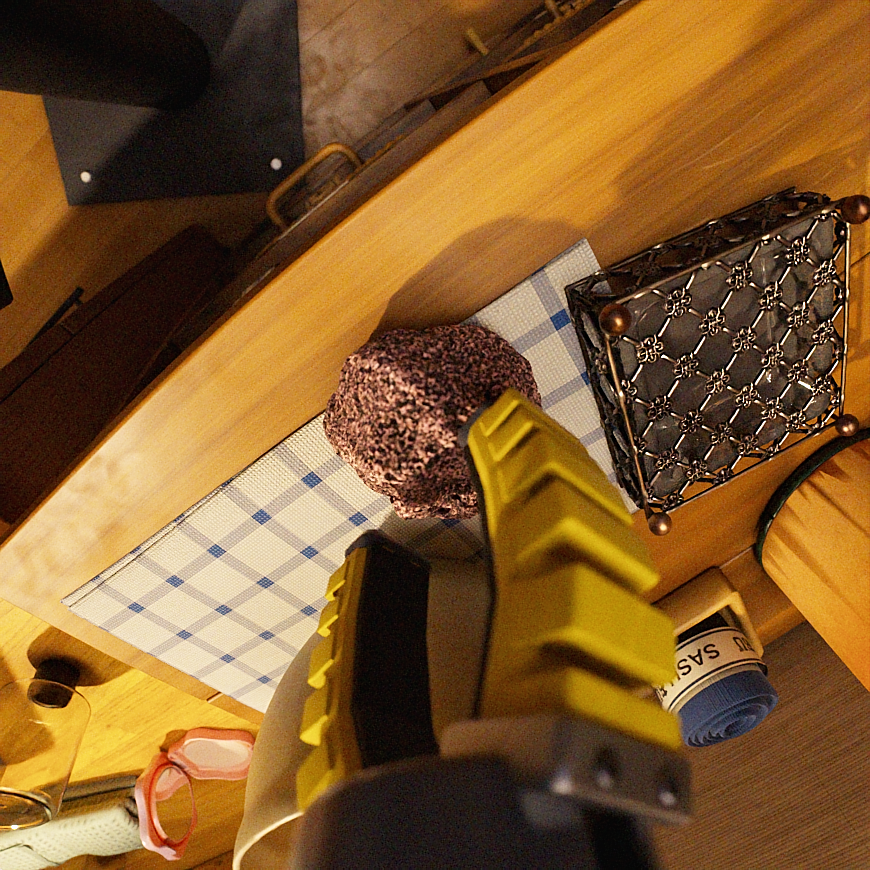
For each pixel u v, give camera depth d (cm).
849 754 29.5
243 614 23.5
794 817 29.1
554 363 19.4
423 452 13.8
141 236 91.1
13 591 20.5
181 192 87.6
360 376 14.7
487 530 9.2
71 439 36.2
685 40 14.2
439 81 80.8
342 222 15.7
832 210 15.3
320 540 21.9
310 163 50.5
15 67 32.9
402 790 5.3
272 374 17.8
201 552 21.0
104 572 20.8
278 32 77.1
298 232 40.7
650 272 16.3
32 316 93.9
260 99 82.2
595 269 17.7
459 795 5.1
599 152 15.8
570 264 17.5
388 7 79.1
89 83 44.1
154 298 59.5
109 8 40.9
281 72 80.6
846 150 17.0
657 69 14.6
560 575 6.8
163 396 17.4
